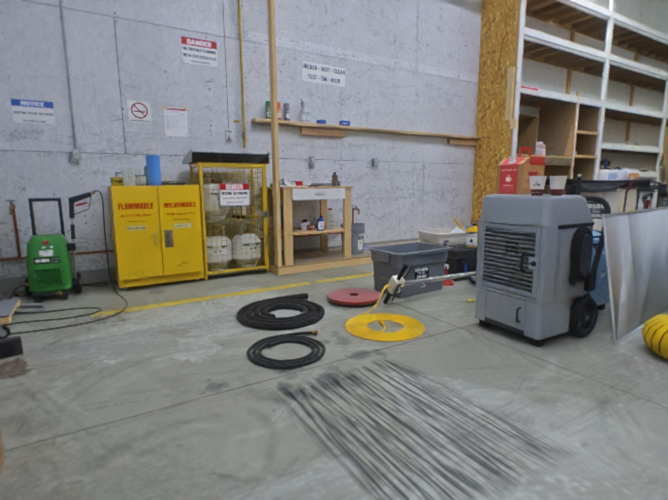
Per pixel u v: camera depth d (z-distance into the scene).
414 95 5.604
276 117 3.926
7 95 3.374
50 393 1.836
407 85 5.518
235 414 1.662
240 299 3.308
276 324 2.600
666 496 1.220
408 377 1.971
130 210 3.455
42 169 3.563
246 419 1.627
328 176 5.068
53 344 2.397
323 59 4.818
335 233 5.186
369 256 4.745
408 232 5.883
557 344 2.363
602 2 7.635
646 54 8.667
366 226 5.477
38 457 1.406
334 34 4.849
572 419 1.617
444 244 4.521
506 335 2.505
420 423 1.595
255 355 2.184
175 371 2.045
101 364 2.128
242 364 2.121
